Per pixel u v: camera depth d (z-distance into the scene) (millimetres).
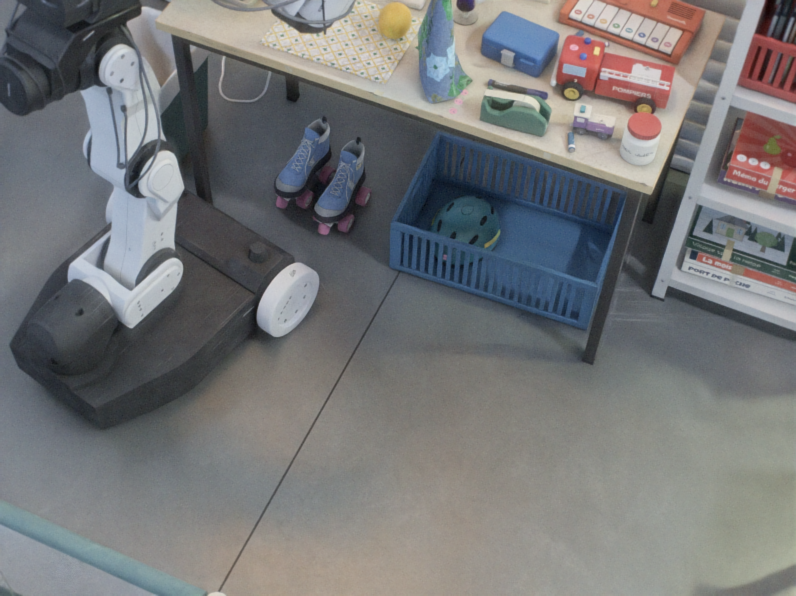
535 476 3000
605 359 3207
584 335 3250
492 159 3394
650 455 3044
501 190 3538
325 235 3420
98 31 2318
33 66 2276
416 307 3286
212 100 3713
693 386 3167
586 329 3247
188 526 2893
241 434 3042
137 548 2856
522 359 3199
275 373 3150
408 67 2766
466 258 3201
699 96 3353
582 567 2864
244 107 3700
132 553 2848
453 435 3060
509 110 2623
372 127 3668
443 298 3306
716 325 3283
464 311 3283
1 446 3000
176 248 3163
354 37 2812
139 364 2952
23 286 3285
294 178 3388
